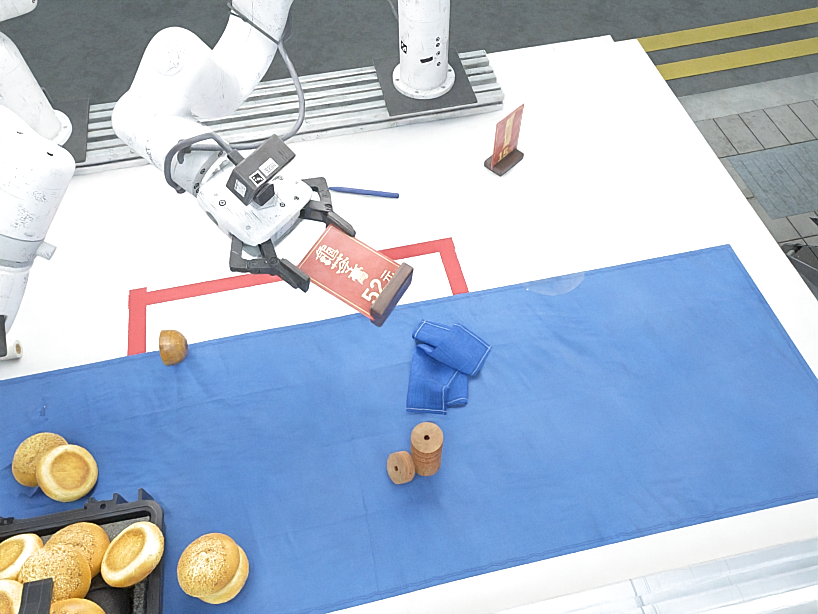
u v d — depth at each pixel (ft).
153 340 3.455
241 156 2.289
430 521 2.909
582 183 4.059
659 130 4.318
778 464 3.042
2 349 2.529
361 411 3.209
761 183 7.441
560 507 2.938
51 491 2.858
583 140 4.275
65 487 2.886
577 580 2.770
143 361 3.380
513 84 4.601
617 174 4.099
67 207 3.990
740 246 3.766
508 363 3.351
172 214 3.951
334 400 3.244
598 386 3.273
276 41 2.654
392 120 4.325
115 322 3.521
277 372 3.336
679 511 2.925
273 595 2.748
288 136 2.509
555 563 2.809
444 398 3.160
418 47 4.037
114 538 2.698
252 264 2.402
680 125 4.342
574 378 3.299
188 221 3.919
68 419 3.205
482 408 3.212
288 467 3.055
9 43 3.646
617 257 3.732
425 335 3.369
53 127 4.035
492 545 2.849
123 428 3.174
